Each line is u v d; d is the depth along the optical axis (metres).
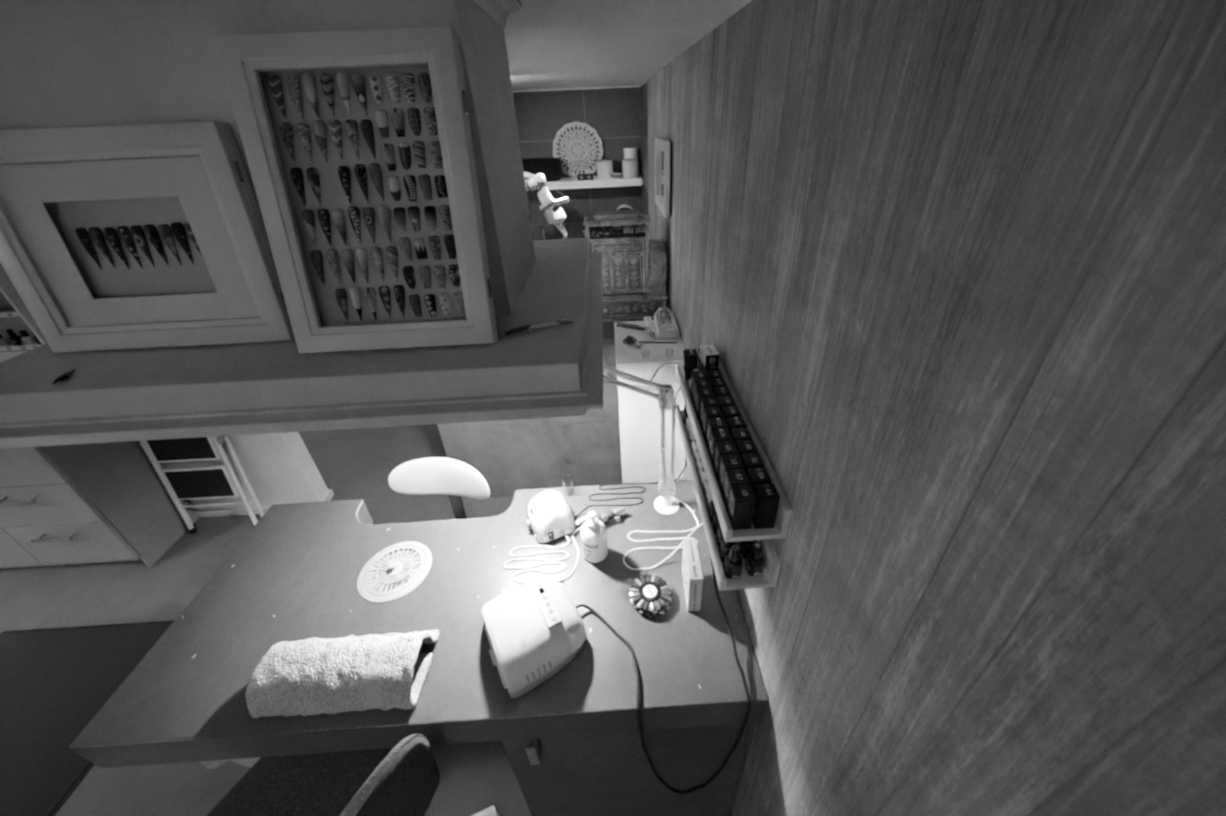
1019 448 0.323
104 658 1.865
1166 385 0.235
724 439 0.904
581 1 0.774
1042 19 0.289
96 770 1.541
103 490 2.068
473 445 2.381
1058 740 0.305
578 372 0.567
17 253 0.584
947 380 0.389
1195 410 0.223
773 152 0.756
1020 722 0.334
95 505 2.033
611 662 1.019
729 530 0.777
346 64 0.507
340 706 0.937
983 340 0.349
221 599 1.193
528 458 2.443
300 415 0.562
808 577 0.708
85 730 0.942
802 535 0.723
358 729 0.930
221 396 0.561
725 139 1.045
